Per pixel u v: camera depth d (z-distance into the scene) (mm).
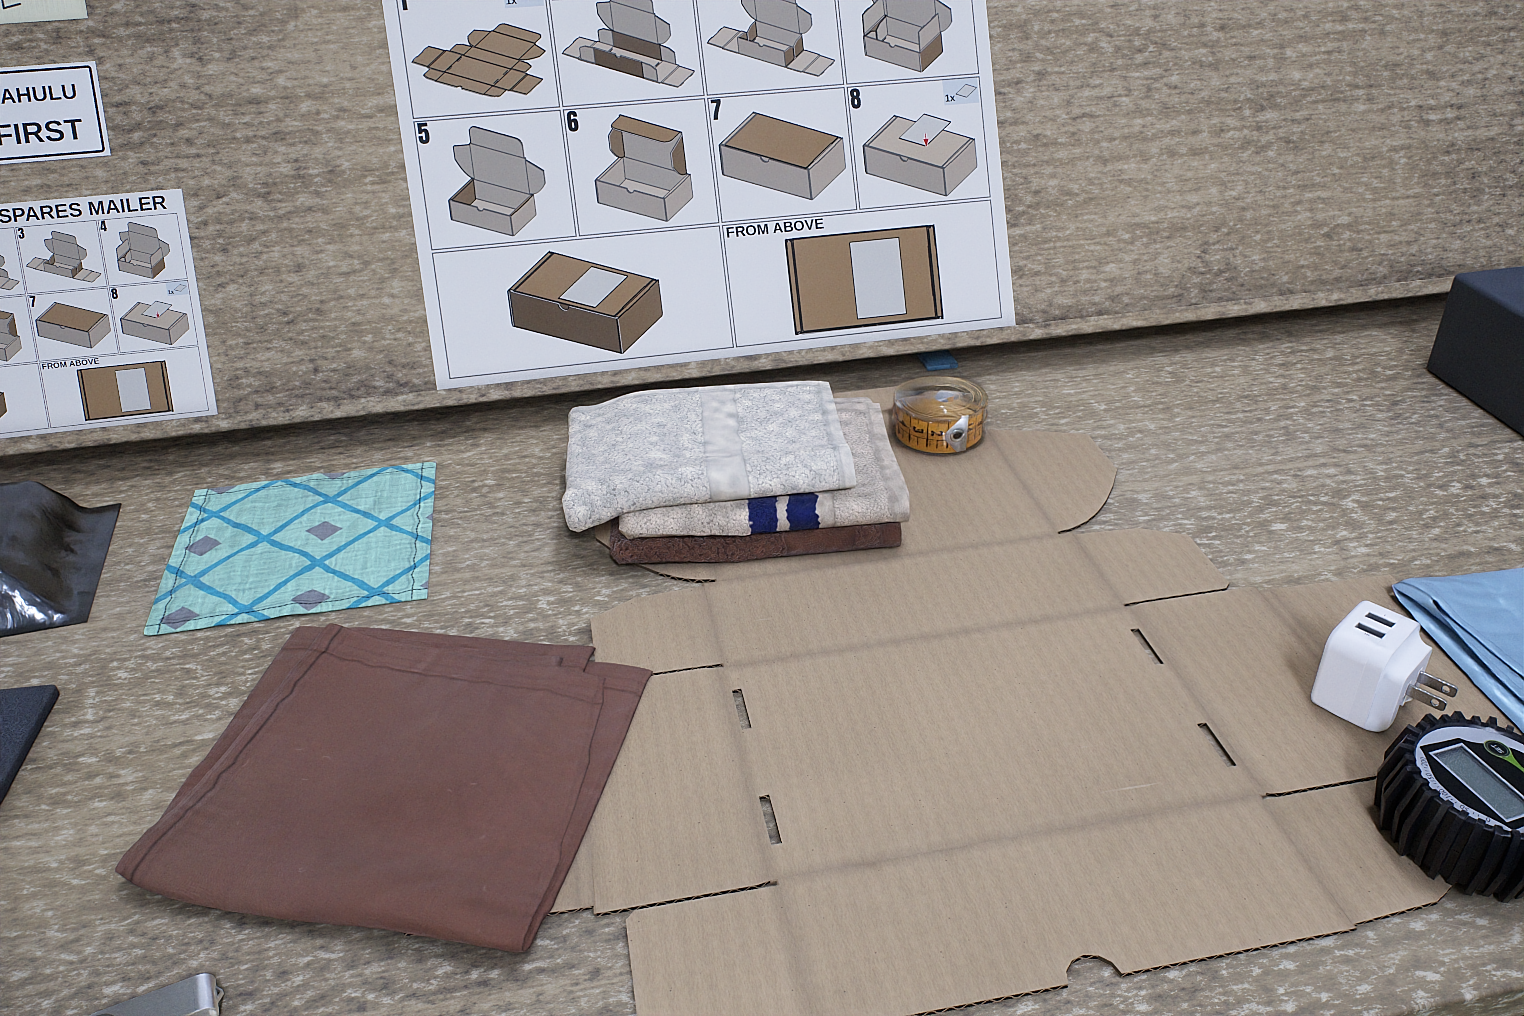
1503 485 750
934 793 548
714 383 892
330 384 826
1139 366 896
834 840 527
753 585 681
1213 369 889
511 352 842
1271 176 920
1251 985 466
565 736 576
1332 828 525
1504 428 807
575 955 485
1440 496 742
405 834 524
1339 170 928
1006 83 882
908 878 509
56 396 799
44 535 711
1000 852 519
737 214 859
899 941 483
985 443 804
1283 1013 455
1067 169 894
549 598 681
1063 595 666
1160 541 705
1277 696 594
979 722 585
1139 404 848
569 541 727
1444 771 506
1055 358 910
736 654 632
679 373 847
